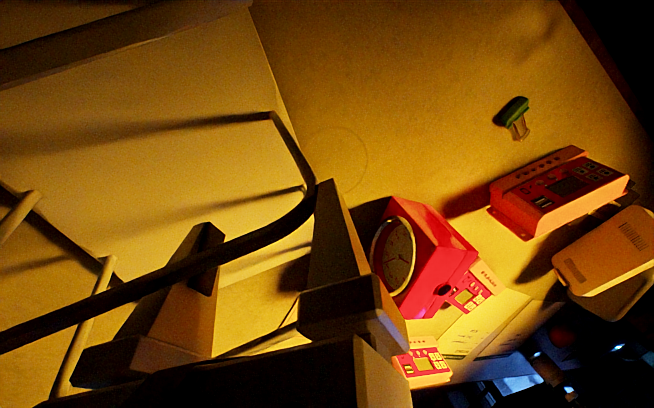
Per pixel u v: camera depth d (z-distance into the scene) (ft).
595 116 1.070
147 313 0.309
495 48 0.779
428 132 0.868
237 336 1.141
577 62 0.896
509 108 0.909
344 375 0.166
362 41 0.661
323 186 0.357
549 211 0.943
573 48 0.861
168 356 0.298
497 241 1.358
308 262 1.027
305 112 0.713
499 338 2.166
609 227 1.427
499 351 2.354
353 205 0.940
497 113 0.911
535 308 2.041
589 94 0.994
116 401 0.210
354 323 0.212
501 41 0.773
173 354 0.303
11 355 0.849
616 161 1.290
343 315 0.212
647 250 1.300
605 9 1.824
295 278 1.054
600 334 3.205
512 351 2.474
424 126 0.851
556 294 2.024
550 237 1.506
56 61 0.189
